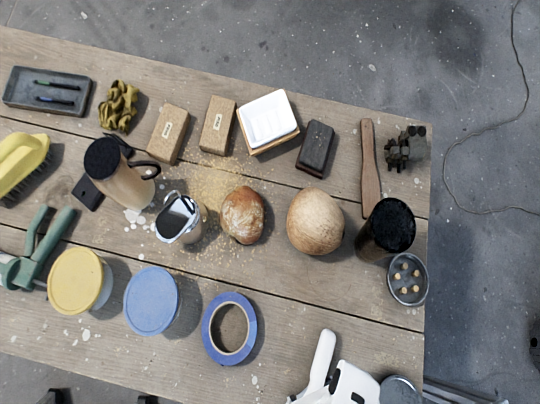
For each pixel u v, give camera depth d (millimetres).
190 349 610
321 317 626
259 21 1804
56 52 767
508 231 1521
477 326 1414
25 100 732
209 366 603
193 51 1751
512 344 1397
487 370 1370
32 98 733
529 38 1792
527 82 1722
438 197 1559
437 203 1551
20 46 771
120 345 610
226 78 754
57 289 576
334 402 412
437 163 1603
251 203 620
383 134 723
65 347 608
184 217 602
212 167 699
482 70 1738
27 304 627
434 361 1377
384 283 642
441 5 1843
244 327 620
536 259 1489
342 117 732
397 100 1688
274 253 655
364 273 647
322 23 1804
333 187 691
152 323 563
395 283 639
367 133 706
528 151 1623
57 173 693
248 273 645
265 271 646
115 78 752
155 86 747
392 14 1824
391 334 619
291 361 606
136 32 1778
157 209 676
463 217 1535
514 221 1533
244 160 704
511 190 1571
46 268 644
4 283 592
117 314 624
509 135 1644
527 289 1455
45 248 623
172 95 742
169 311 568
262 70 1726
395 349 613
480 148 1625
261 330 619
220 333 617
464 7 1841
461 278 1465
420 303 634
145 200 663
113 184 561
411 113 1670
